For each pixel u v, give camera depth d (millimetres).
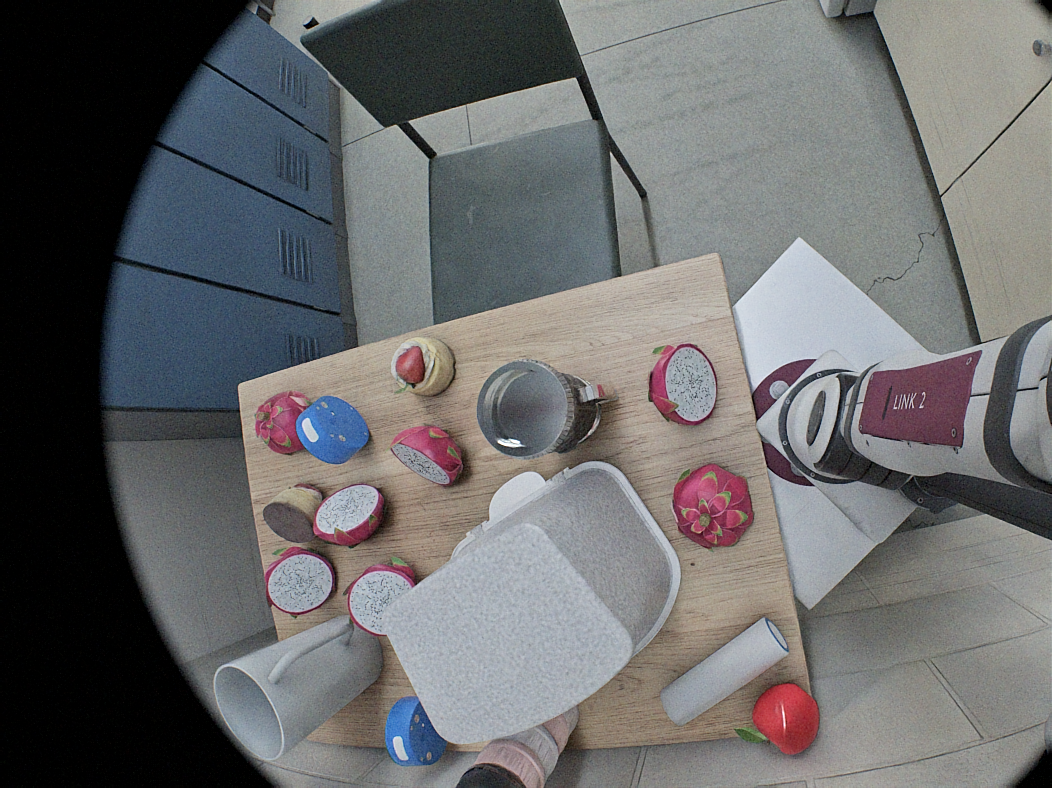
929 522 1199
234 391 1023
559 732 527
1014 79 744
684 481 554
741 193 1332
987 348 178
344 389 673
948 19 875
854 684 621
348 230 1554
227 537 1309
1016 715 456
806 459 452
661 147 1379
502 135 1471
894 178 1261
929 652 647
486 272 928
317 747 656
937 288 1227
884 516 475
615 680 583
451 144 1502
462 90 766
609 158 916
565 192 909
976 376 176
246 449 703
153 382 823
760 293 691
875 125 1276
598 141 904
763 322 688
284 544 680
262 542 689
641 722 574
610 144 1000
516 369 449
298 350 1243
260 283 1148
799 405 441
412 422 650
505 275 921
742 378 577
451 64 710
